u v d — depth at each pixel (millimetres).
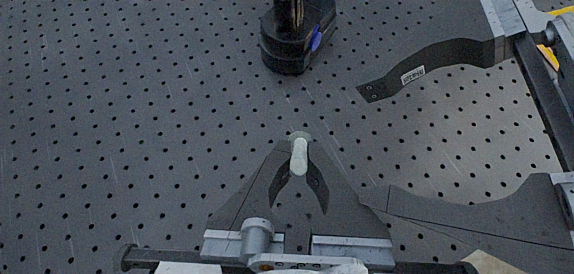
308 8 308
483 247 92
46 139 302
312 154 168
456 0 140
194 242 255
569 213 78
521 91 326
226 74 339
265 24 297
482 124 307
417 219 110
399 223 262
